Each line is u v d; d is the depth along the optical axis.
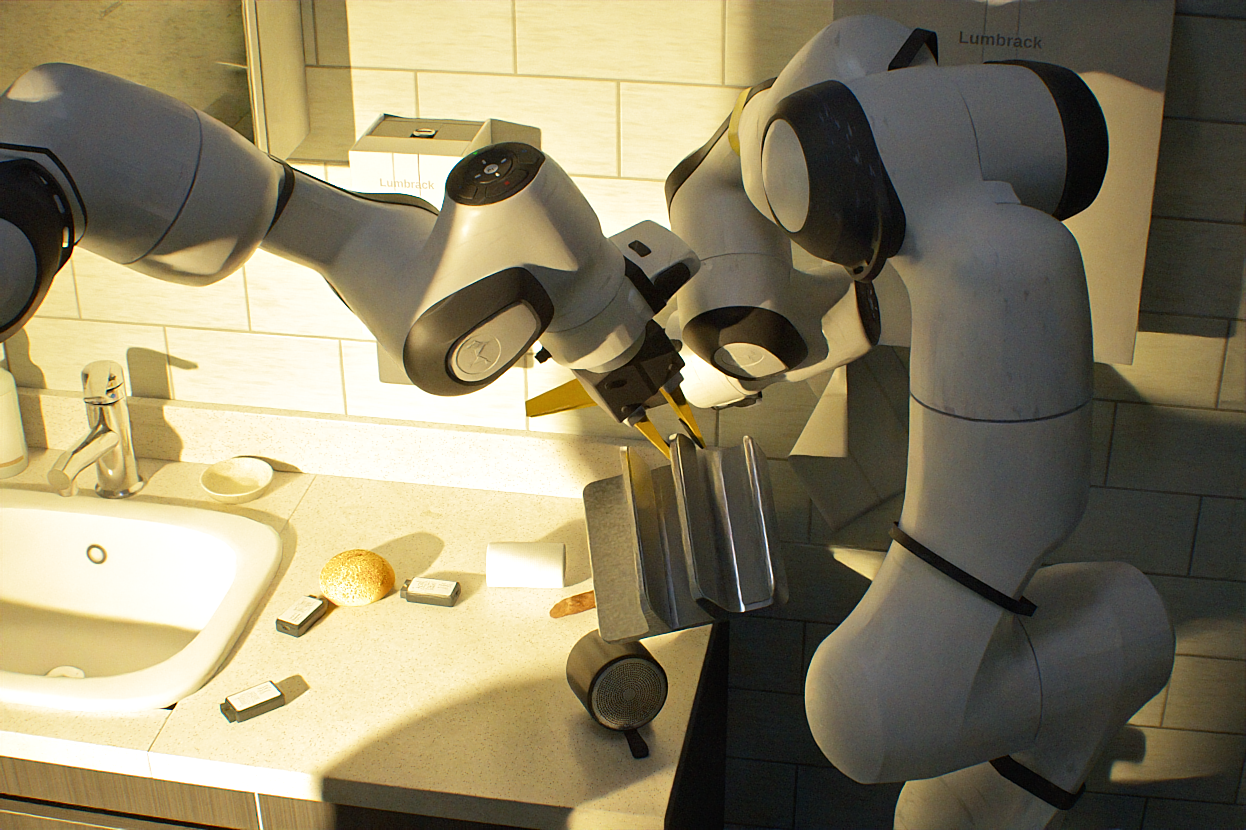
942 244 1.087
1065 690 1.165
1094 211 1.656
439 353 1.313
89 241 1.142
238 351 2.027
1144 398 1.866
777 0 1.736
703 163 1.516
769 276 1.495
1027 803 1.217
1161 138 1.733
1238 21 1.665
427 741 1.671
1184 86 1.704
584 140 1.838
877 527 1.993
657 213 1.863
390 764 1.643
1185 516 1.922
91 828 1.730
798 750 2.156
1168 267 1.794
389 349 1.346
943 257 1.082
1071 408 1.093
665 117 1.812
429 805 1.622
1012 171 1.119
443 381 1.332
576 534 1.963
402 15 1.807
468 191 1.304
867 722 1.133
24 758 1.688
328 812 1.662
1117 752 2.081
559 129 1.837
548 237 1.319
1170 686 2.026
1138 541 1.946
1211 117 1.714
